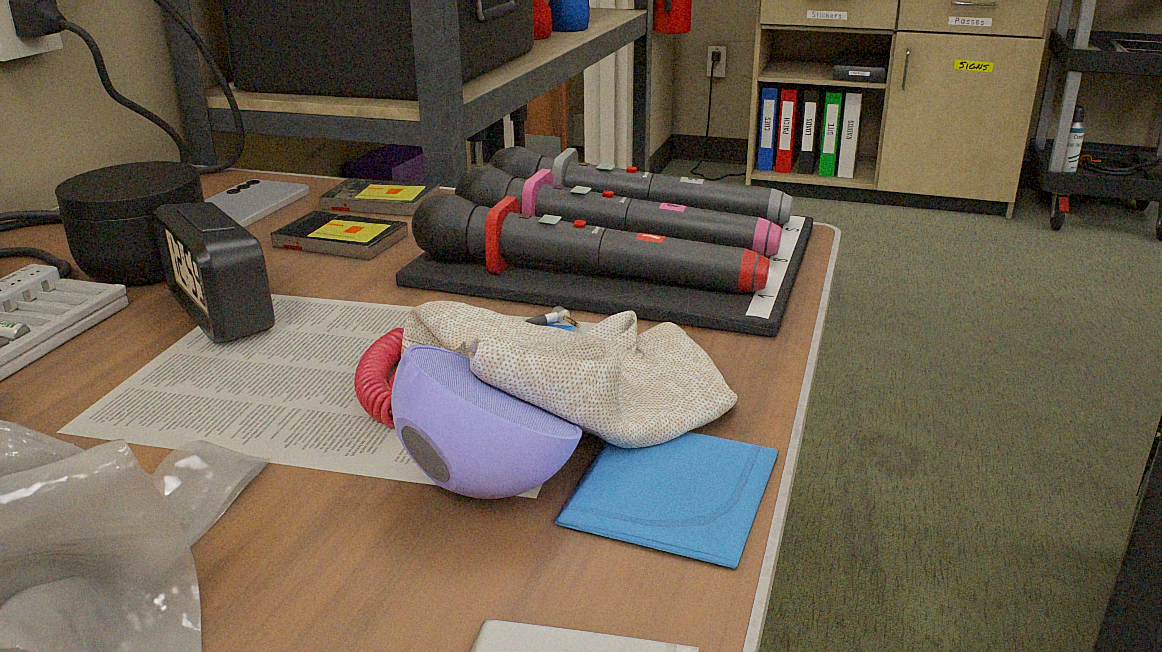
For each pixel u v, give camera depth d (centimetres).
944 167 302.1
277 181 96.0
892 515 163.5
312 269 76.1
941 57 288.3
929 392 202.4
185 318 67.8
